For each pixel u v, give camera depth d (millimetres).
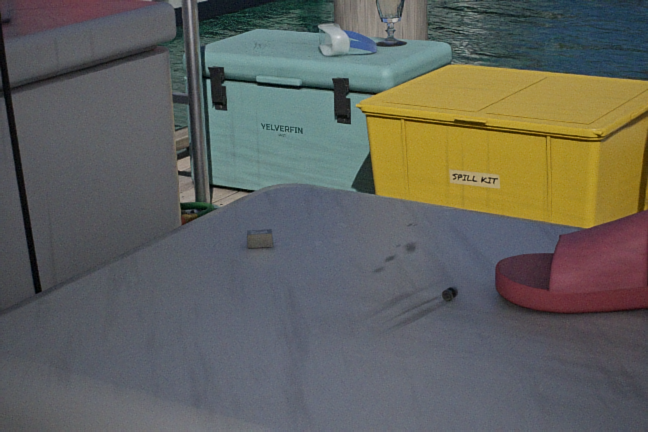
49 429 1161
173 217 1785
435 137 3141
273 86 3666
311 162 3663
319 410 1102
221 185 3849
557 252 1269
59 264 1615
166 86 1735
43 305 1346
